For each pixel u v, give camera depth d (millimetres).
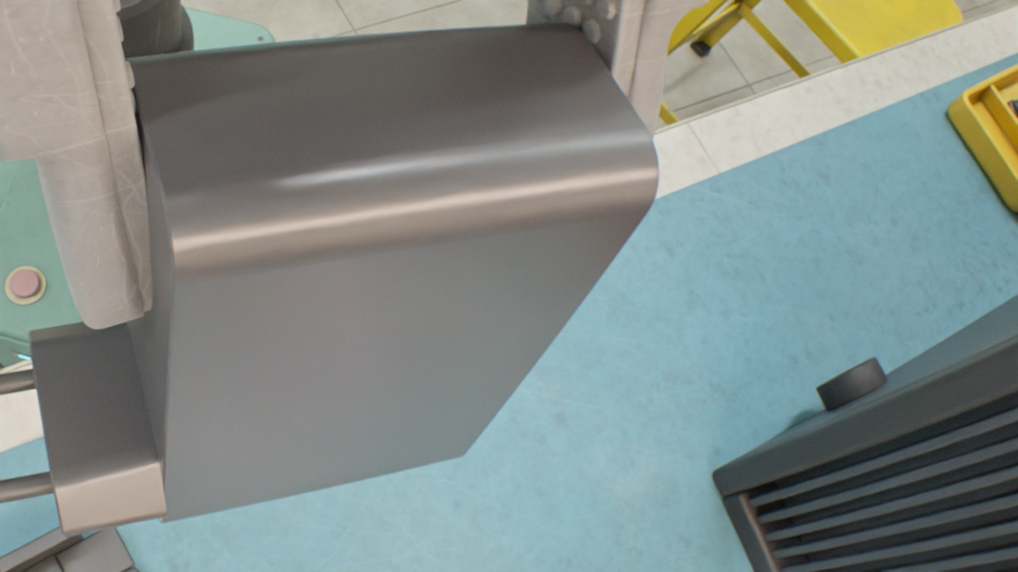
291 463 137
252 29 1139
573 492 326
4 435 330
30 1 75
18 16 75
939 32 424
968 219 377
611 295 355
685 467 330
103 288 99
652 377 343
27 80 80
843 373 305
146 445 131
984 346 214
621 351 346
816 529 276
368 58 95
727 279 359
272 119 89
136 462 131
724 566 316
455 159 89
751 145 387
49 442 131
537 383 341
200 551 316
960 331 340
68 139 85
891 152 388
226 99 90
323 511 322
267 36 1136
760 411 339
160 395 113
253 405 115
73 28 78
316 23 1441
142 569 313
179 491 136
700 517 323
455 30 101
